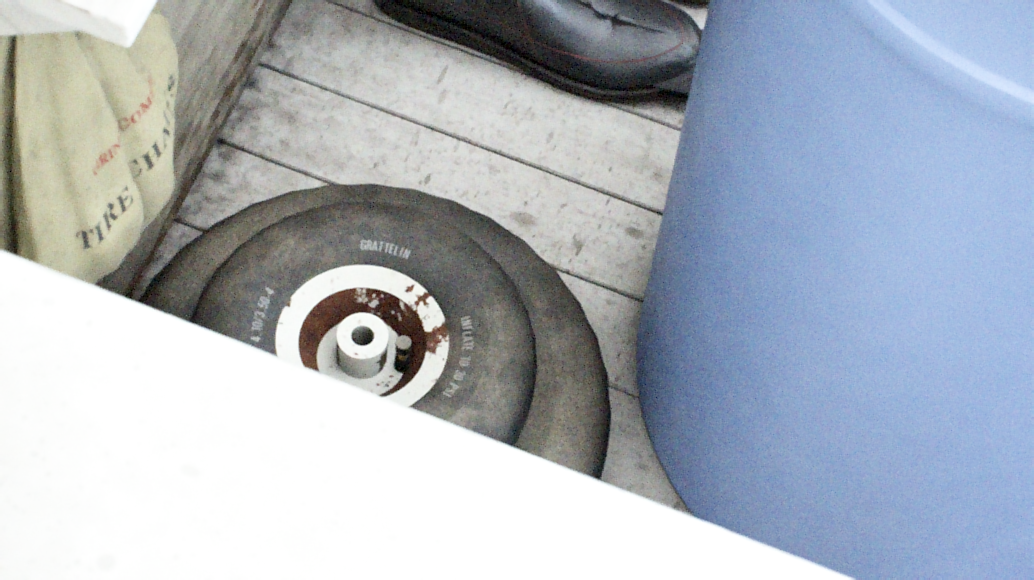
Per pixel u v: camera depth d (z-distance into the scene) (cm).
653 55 242.6
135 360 125.0
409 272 216.7
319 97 243.1
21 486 121.8
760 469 211.0
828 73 169.6
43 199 160.7
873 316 184.8
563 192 240.1
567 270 236.6
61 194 162.7
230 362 125.3
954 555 209.5
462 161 240.9
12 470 122.1
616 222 239.1
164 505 121.8
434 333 214.9
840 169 175.1
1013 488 199.1
